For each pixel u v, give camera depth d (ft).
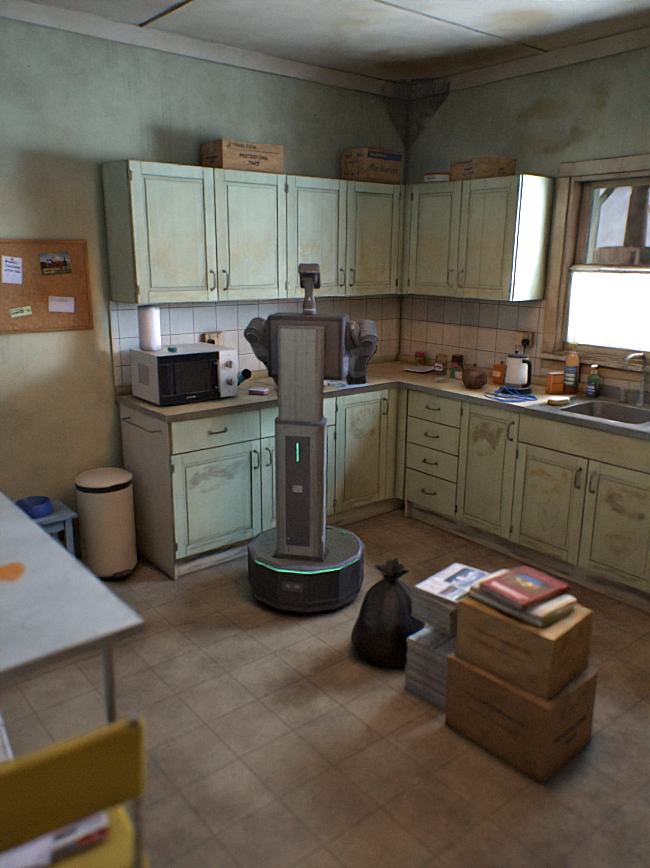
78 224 11.823
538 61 13.164
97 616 6.127
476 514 13.524
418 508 14.978
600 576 11.850
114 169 11.478
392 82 15.111
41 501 11.852
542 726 7.498
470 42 12.314
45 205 11.444
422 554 13.310
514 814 7.245
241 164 12.508
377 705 8.902
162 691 9.150
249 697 9.036
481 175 13.491
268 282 13.175
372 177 14.433
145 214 11.441
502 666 7.891
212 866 6.611
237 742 8.223
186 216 11.880
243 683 9.323
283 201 13.020
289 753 8.053
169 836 6.937
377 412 14.400
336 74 14.283
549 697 7.561
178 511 11.870
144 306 12.052
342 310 15.794
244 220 12.591
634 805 7.400
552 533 12.248
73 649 5.682
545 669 7.496
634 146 12.134
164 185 11.532
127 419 12.713
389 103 15.367
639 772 7.859
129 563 12.346
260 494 12.902
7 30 10.651
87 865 4.820
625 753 8.144
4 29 10.624
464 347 15.610
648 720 8.717
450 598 8.515
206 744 8.189
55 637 5.799
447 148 15.181
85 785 4.316
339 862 6.661
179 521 11.923
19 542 7.647
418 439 14.412
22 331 11.560
